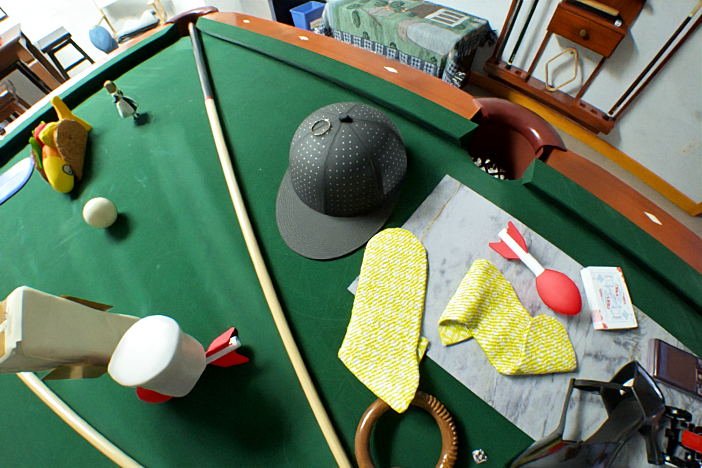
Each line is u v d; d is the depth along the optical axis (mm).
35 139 397
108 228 397
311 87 541
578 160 371
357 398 275
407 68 495
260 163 442
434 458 241
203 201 411
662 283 302
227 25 669
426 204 385
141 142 498
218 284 344
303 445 253
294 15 1813
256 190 415
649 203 328
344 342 293
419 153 436
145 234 387
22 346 147
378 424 261
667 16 756
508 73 1420
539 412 250
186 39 744
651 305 294
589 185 347
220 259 361
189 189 425
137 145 495
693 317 278
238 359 293
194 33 702
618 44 913
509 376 272
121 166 468
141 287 345
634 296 303
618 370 259
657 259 285
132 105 516
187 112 533
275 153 451
